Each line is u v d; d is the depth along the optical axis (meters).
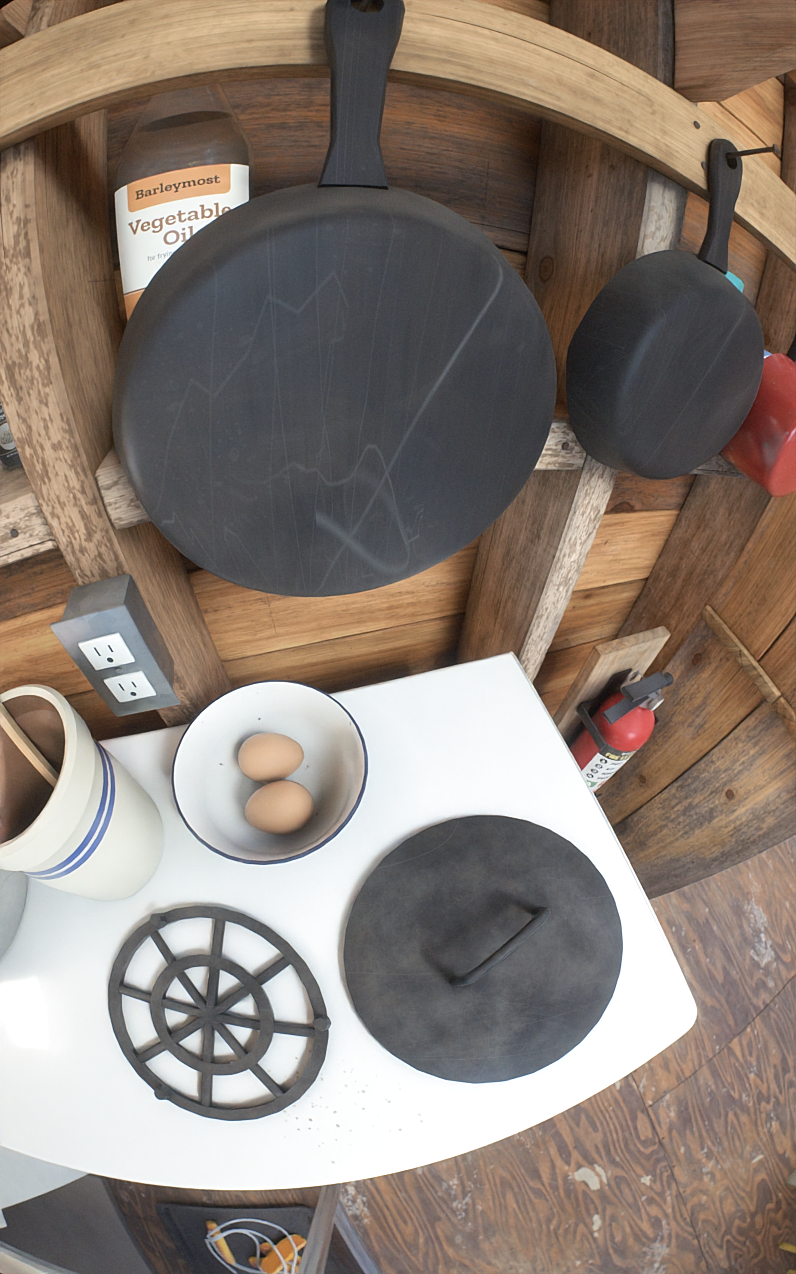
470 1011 0.215
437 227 0.114
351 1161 0.139
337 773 0.343
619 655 0.543
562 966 0.235
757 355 0.196
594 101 0.080
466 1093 0.184
